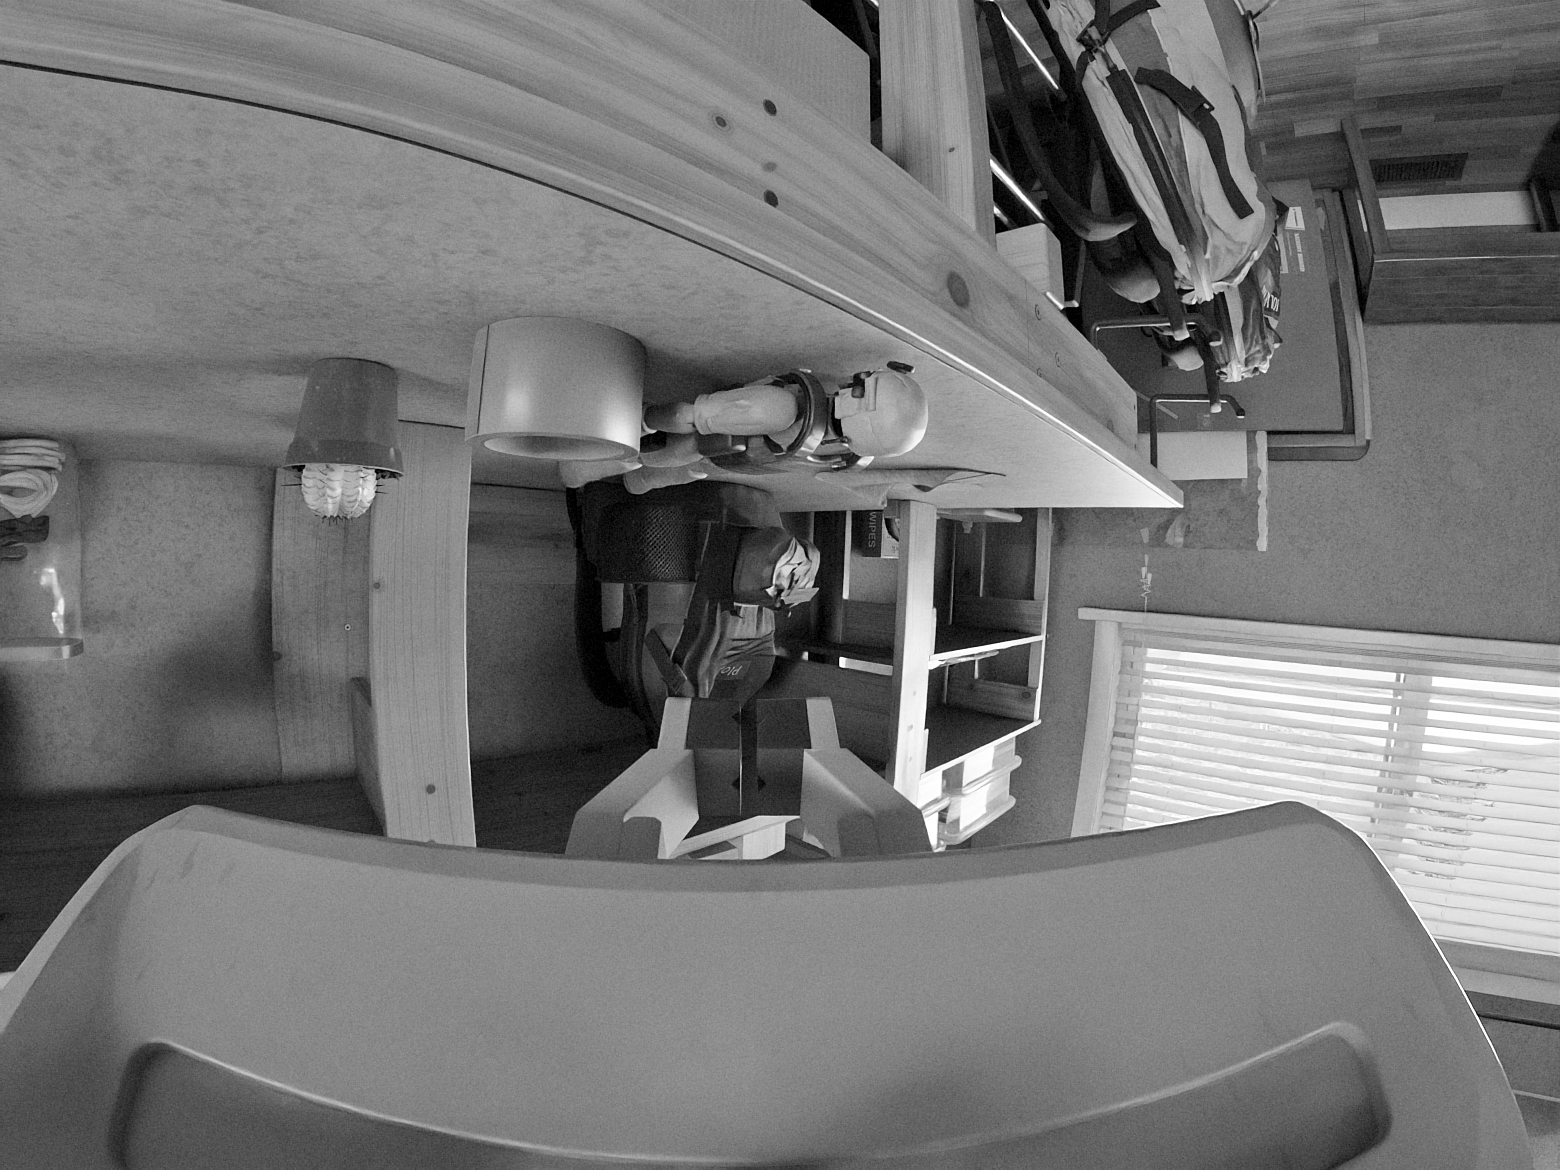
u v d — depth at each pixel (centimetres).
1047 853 7.6
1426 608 109.6
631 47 16.5
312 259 15.8
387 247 15.9
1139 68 36.9
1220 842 7.4
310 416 25.4
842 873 7.4
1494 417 93.7
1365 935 5.6
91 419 30.4
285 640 64.0
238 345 22.2
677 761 10.3
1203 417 140.9
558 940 6.3
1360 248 109.4
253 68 7.6
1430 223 97.9
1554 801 81.4
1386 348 113.5
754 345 26.6
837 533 128.7
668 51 17.5
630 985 5.9
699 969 6.1
